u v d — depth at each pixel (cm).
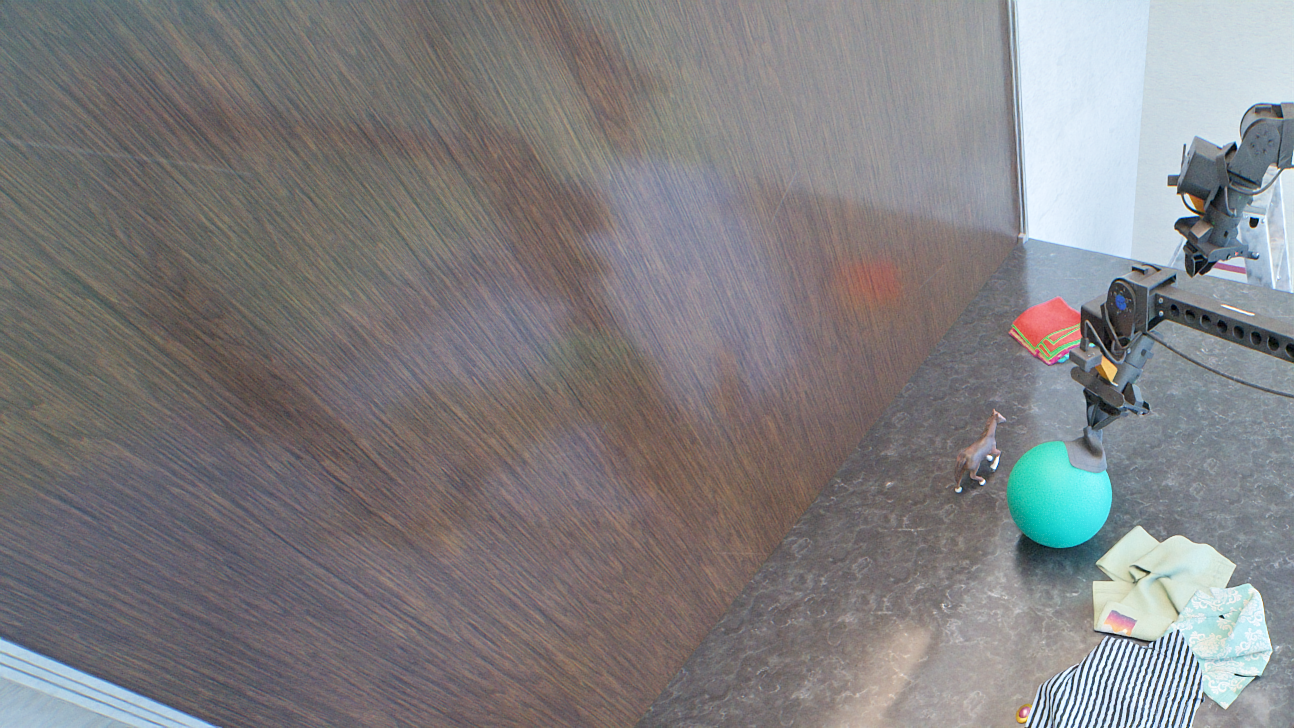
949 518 120.9
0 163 38.0
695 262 84.0
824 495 122.3
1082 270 173.2
